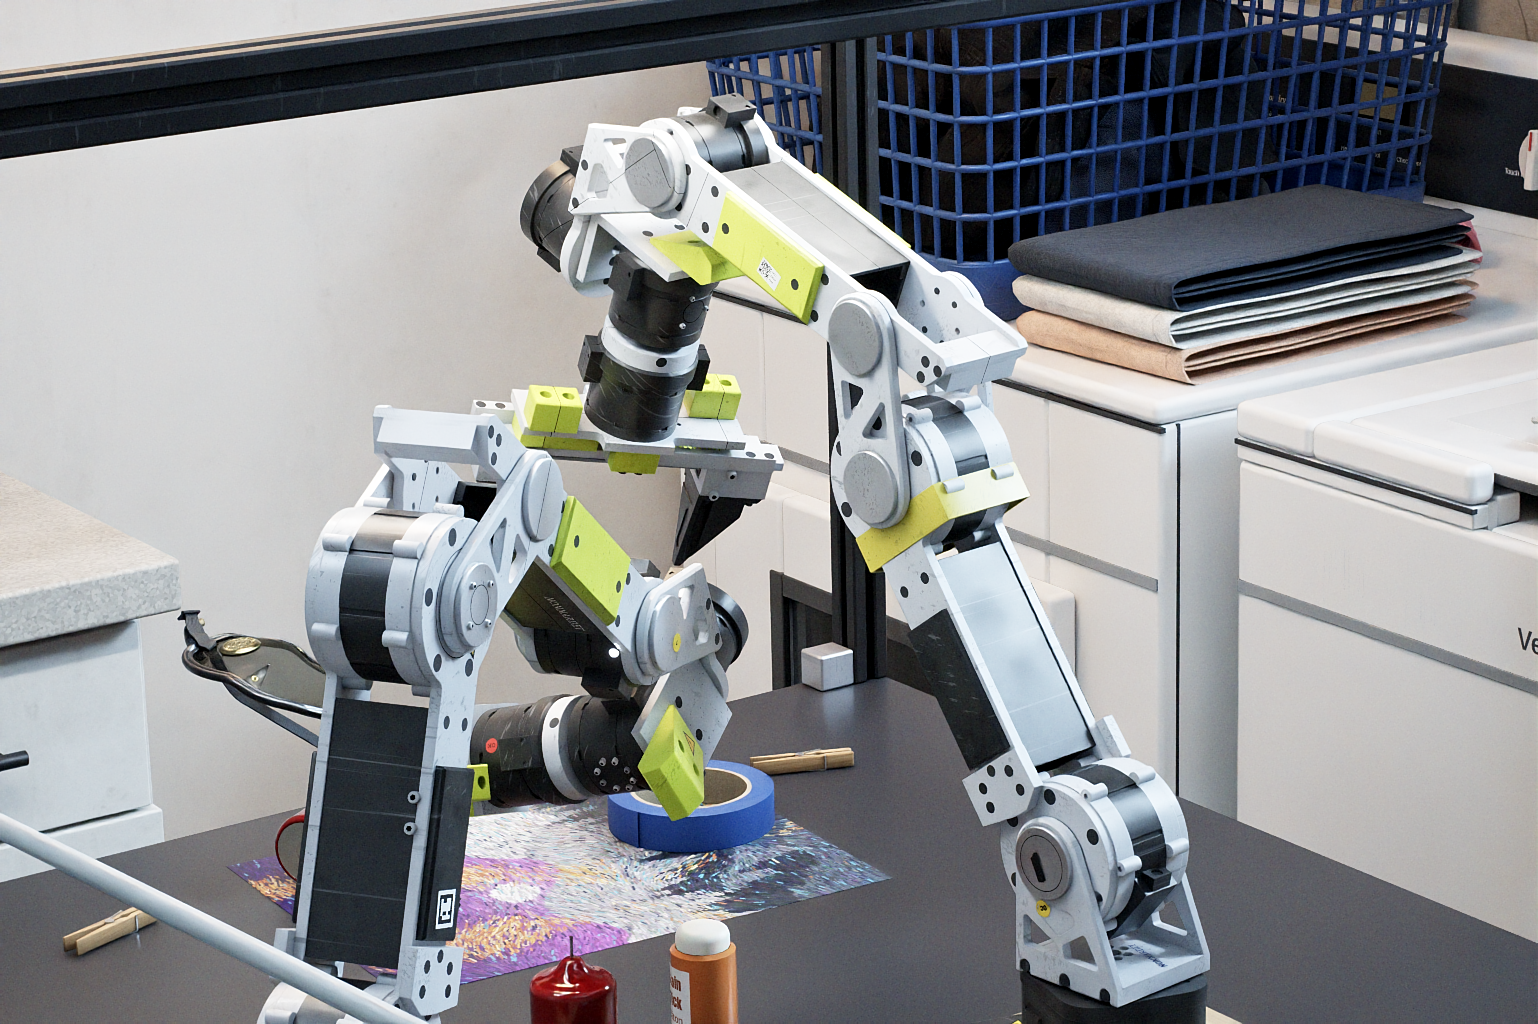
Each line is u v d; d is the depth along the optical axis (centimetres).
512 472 196.1
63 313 331.9
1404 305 323.0
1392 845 299.7
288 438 346.7
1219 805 318.0
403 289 350.1
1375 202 332.6
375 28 166.5
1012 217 330.7
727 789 270.6
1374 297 324.2
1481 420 297.9
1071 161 331.3
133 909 252.5
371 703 192.6
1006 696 218.3
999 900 253.4
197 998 241.2
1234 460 310.9
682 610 215.3
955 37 321.4
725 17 175.1
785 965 244.0
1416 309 325.8
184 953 248.2
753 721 288.1
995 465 220.7
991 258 328.9
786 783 275.3
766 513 348.6
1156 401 305.9
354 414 350.0
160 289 336.5
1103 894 214.1
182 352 339.0
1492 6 383.6
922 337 216.4
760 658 353.6
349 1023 187.8
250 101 161.7
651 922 251.2
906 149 337.1
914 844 263.4
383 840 191.7
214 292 339.5
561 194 238.6
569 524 202.1
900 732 285.0
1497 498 287.3
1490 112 360.6
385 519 191.7
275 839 258.3
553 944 248.0
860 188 286.8
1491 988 237.9
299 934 192.7
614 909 253.4
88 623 273.4
